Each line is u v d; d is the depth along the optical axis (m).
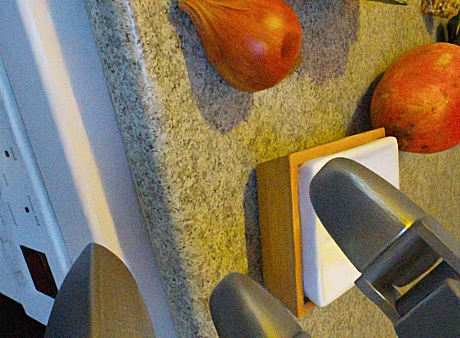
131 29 0.214
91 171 0.260
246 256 0.283
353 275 0.290
